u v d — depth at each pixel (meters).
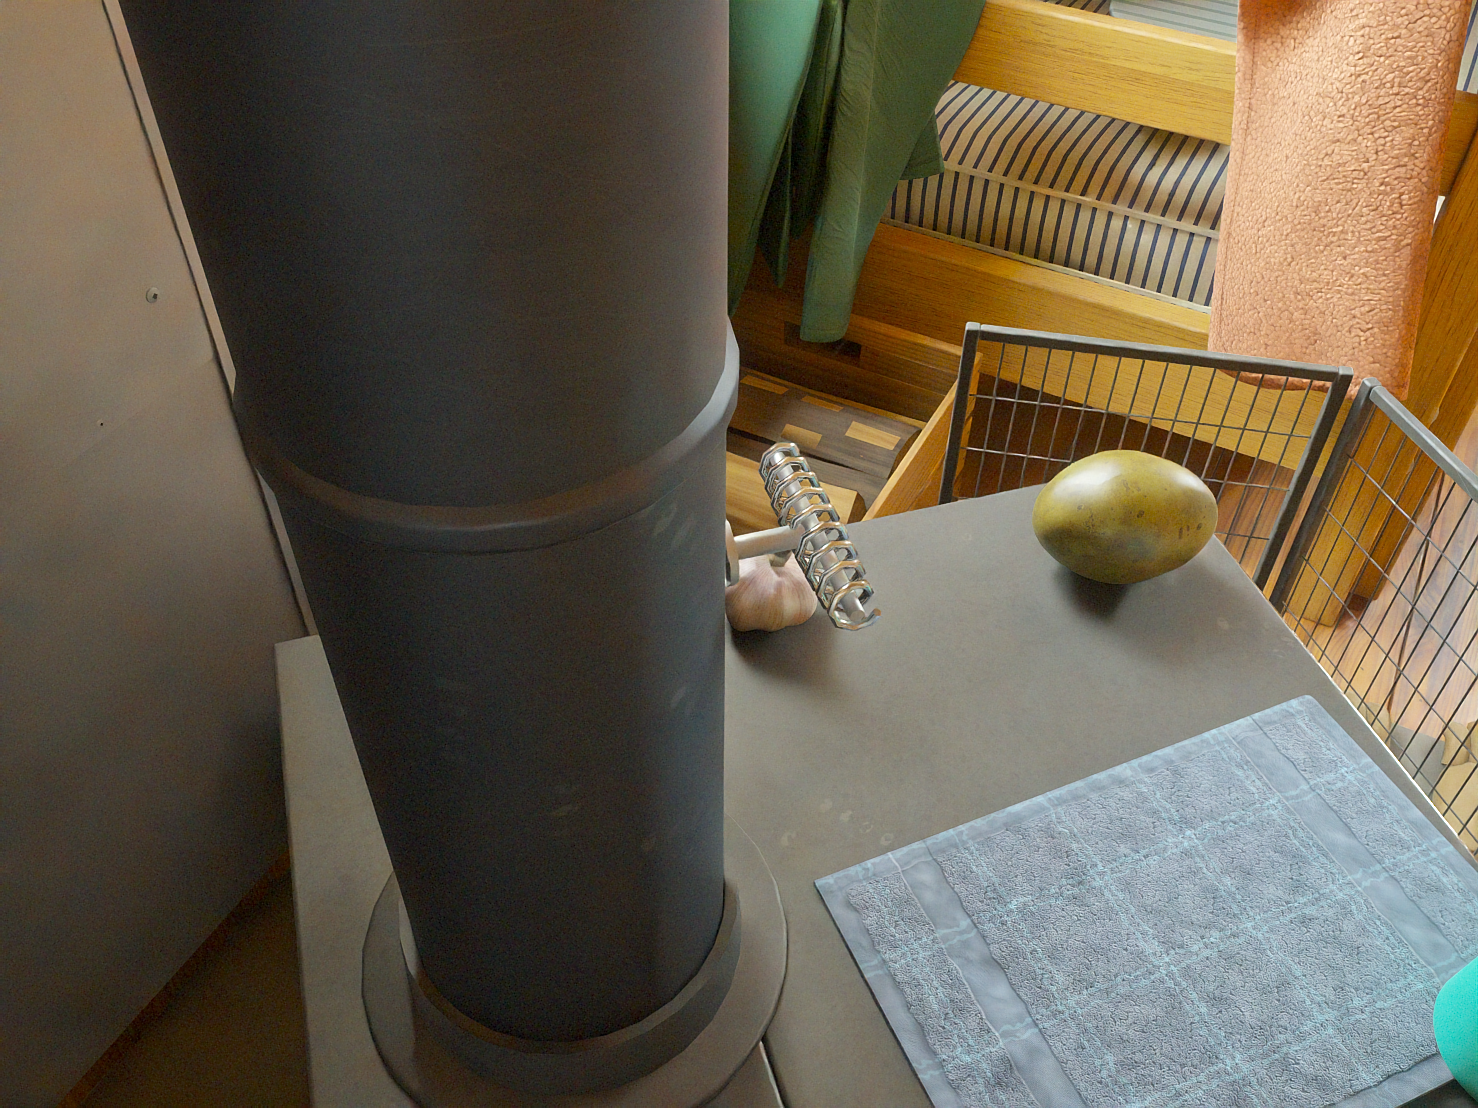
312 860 0.608
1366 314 1.204
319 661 0.692
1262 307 1.272
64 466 0.868
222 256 0.285
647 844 0.438
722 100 0.296
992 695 0.681
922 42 1.348
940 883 0.599
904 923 0.585
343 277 0.270
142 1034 1.209
